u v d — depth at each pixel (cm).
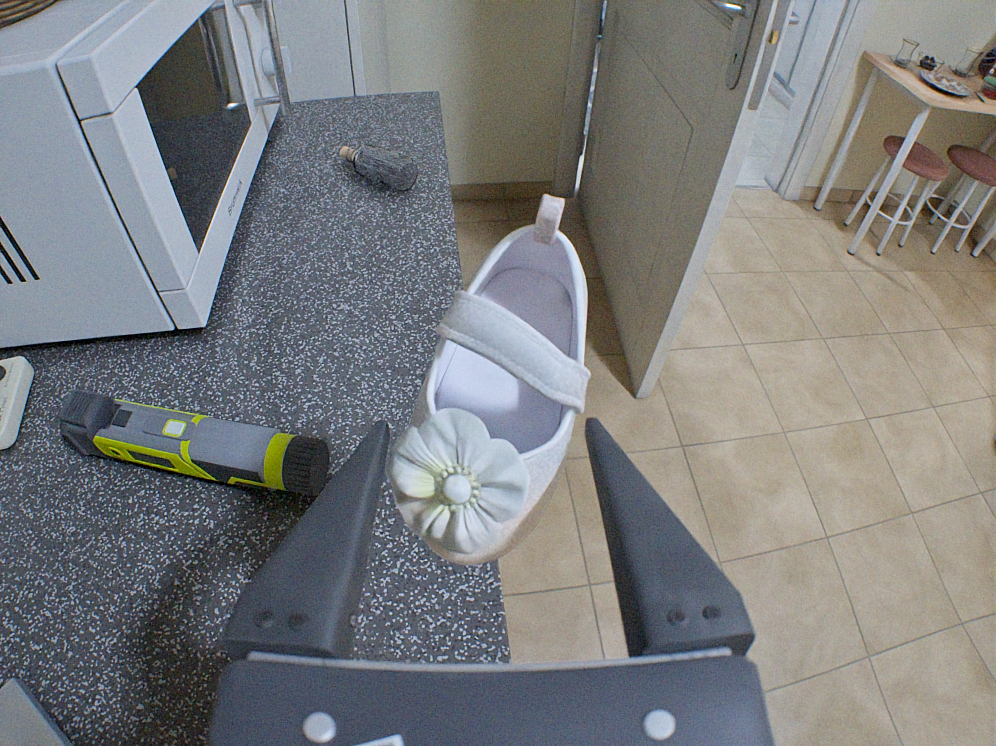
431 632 32.6
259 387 44.1
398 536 36.6
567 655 110.7
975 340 174.4
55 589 31.8
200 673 29.7
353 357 46.3
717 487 136.9
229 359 45.8
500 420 20.2
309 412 42.7
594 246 192.6
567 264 19.9
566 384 16.8
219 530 36.1
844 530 127.9
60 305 41.3
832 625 112.0
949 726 94.9
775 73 299.3
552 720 8.9
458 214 206.1
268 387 44.1
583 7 155.4
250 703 9.0
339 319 49.0
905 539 125.0
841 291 187.4
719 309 178.3
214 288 48.5
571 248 17.9
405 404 43.5
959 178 199.0
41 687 27.6
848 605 114.8
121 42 29.6
